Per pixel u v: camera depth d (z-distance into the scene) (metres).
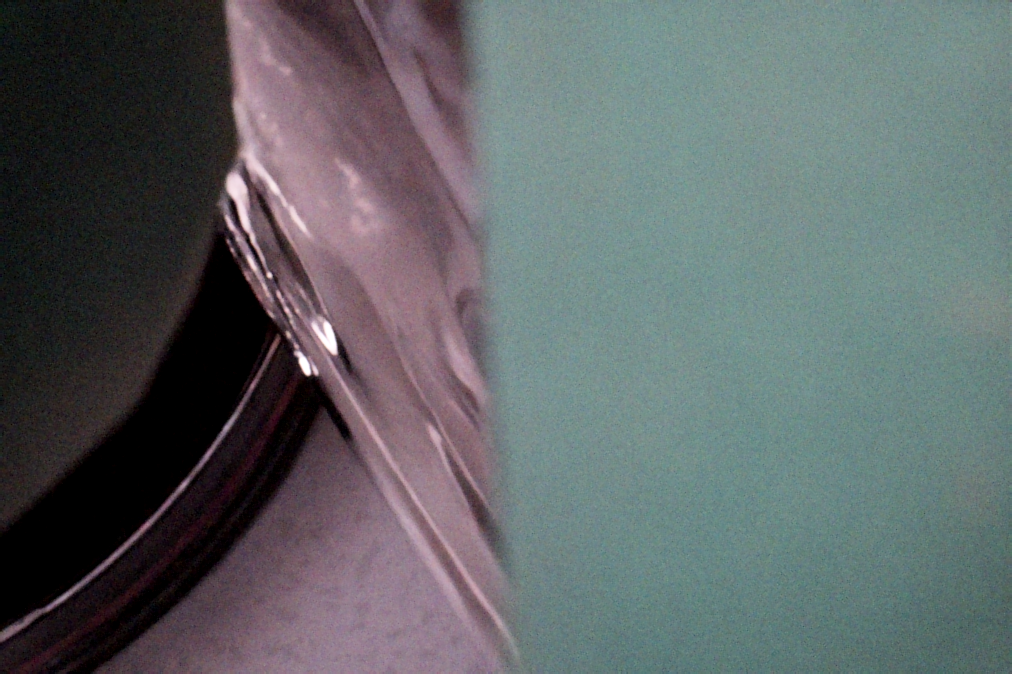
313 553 0.272
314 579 0.271
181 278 0.050
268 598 0.271
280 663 0.267
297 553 0.273
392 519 0.272
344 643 0.266
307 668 0.266
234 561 0.274
